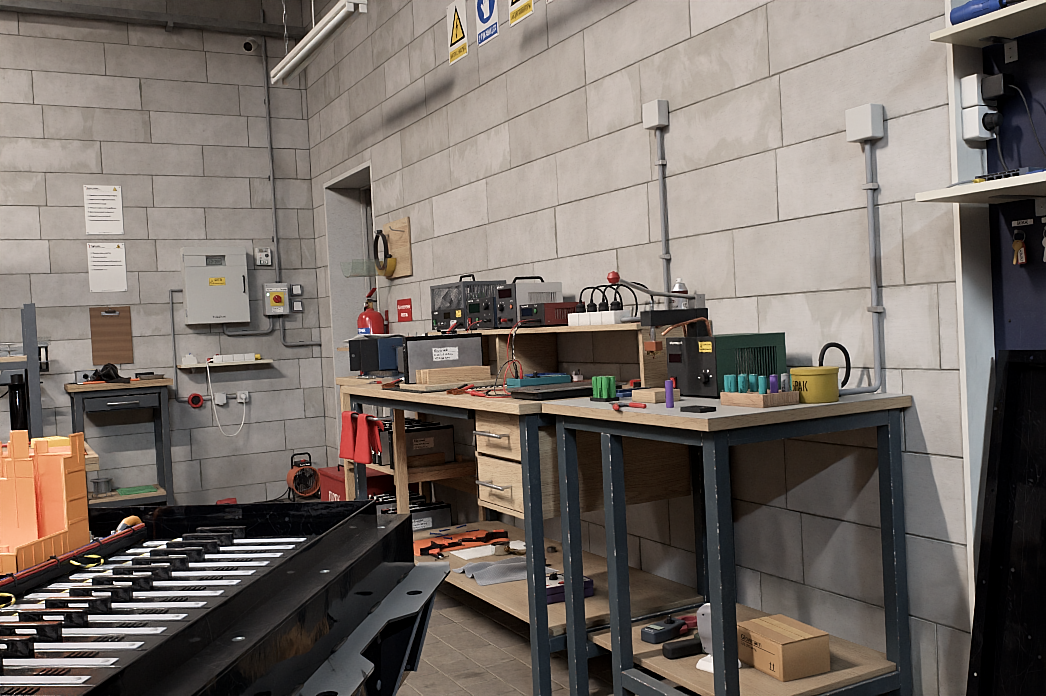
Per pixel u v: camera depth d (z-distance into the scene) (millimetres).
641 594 2994
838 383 2342
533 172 3839
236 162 6257
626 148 3271
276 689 770
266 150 6350
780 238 2654
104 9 5774
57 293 5755
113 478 5897
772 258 2686
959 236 2157
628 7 3216
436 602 3791
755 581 2824
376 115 5341
